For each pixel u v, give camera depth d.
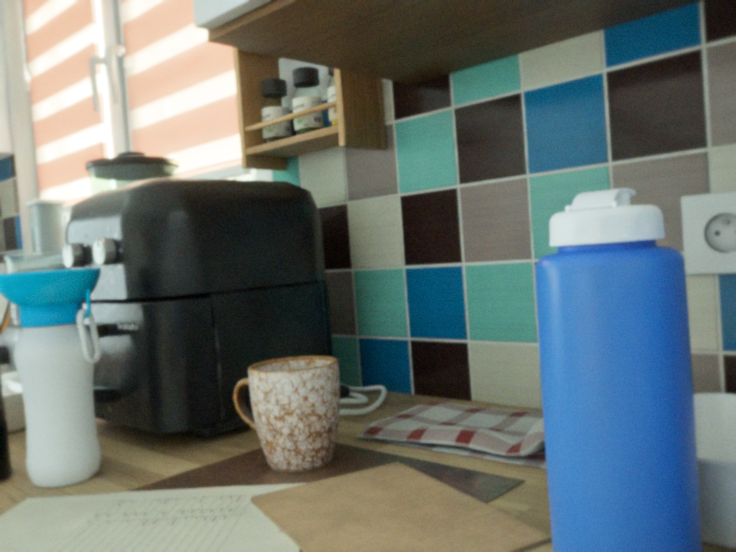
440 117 0.895
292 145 0.989
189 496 0.600
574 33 0.746
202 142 1.299
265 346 0.832
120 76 1.549
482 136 0.853
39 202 1.290
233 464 0.688
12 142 1.908
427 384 0.943
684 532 0.374
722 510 0.425
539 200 0.805
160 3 1.363
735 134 0.658
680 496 0.372
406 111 0.933
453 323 0.905
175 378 0.743
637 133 0.722
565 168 0.781
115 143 1.574
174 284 0.755
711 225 0.678
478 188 0.862
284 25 0.653
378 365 1.004
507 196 0.835
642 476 0.367
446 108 0.889
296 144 0.983
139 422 0.768
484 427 0.733
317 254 0.902
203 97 1.286
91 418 0.680
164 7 1.355
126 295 0.769
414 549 0.456
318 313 0.897
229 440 0.787
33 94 1.818
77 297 0.663
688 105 0.685
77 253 0.826
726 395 0.590
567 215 0.390
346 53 0.759
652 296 0.366
